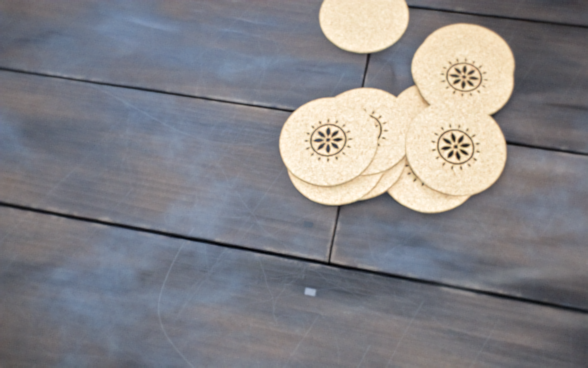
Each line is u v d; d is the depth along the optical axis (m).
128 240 0.554
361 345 0.500
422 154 0.550
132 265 0.544
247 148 0.585
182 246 0.548
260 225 0.551
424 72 0.592
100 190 0.577
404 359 0.493
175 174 0.579
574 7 0.626
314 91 0.606
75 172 0.588
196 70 0.627
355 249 0.535
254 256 0.539
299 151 0.567
